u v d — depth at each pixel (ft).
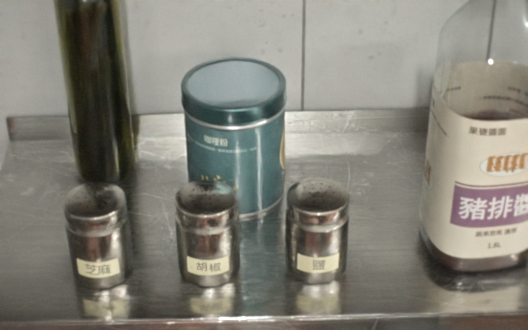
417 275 3.066
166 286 3.041
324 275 3.017
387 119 3.683
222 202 2.923
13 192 3.443
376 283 3.039
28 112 3.656
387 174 3.498
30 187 3.465
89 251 2.946
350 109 3.663
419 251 3.158
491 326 2.966
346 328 2.958
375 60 3.558
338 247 2.979
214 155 3.179
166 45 3.508
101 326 2.936
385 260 3.125
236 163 3.182
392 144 3.650
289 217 2.966
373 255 3.145
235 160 3.176
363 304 2.964
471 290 3.006
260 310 2.950
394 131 3.714
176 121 3.672
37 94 3.613
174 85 3.602
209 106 3.079
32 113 3.659
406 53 3.543
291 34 3.492
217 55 3.535
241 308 2.958
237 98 3.120
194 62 3.549
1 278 3.080
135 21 3.451
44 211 3.353
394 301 2.973
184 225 2.939
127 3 3.411
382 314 2.931
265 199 3.305
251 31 3.482
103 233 2.918
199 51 3.524
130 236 3.033
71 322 2.925
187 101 3.135
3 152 3.756
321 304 2.967
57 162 3.586
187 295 3.007
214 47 3.516
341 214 2.919
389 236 3.221
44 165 3.572
